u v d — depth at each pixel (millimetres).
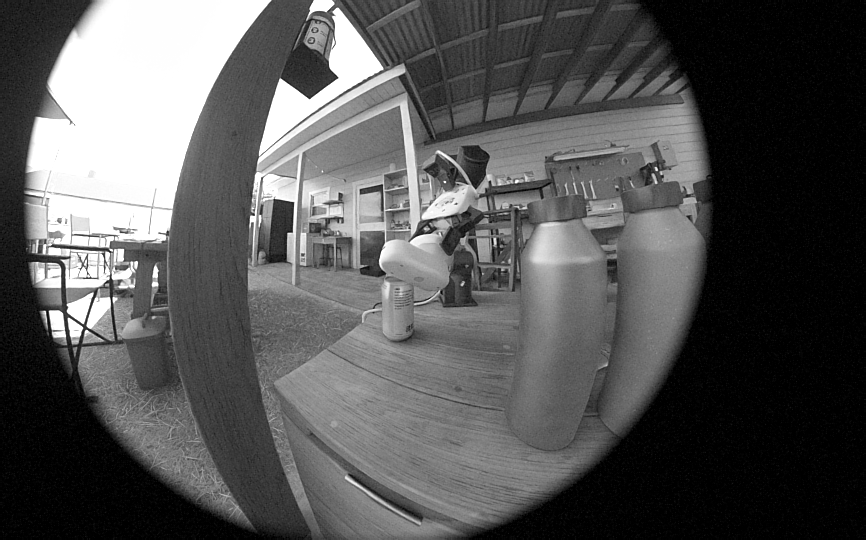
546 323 78
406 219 3011
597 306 55
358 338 268
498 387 120
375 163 3672
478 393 121
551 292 80
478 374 150
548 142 1827
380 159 3601
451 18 958
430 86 1838
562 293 73
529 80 1350
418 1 830
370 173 3704
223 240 152
